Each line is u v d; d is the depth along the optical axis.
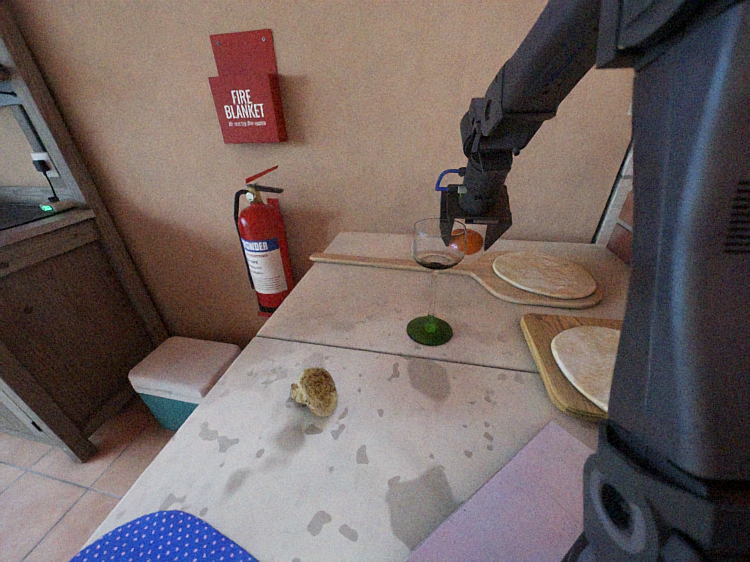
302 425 0.348
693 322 0.130
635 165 0.155
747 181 0.121
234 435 0.339
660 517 0.133
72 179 1.084
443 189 0.478
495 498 0.261
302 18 0.758
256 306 1.325
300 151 0.932
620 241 0.683
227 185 1.049
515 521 0.246
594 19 0.201
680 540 0.127
